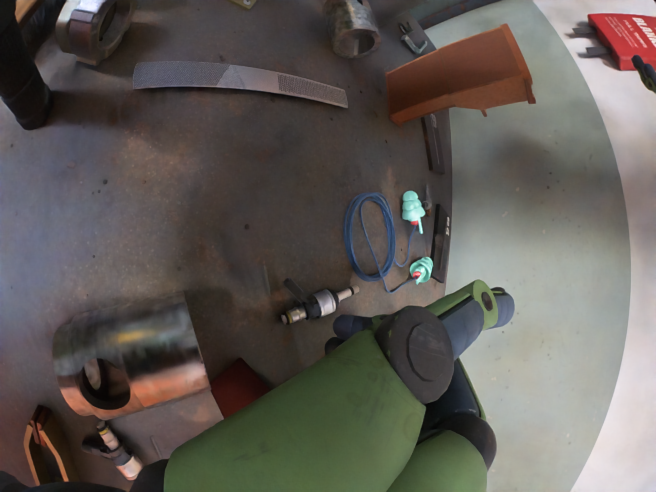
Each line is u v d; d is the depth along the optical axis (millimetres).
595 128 190
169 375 80
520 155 326
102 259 97
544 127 281
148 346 77
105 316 74
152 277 119
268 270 174
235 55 141
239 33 139
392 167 277
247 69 143
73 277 84
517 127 330
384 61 274
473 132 412
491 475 236
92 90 76
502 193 354
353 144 230
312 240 200
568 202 249
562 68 222
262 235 170
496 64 153
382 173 263
